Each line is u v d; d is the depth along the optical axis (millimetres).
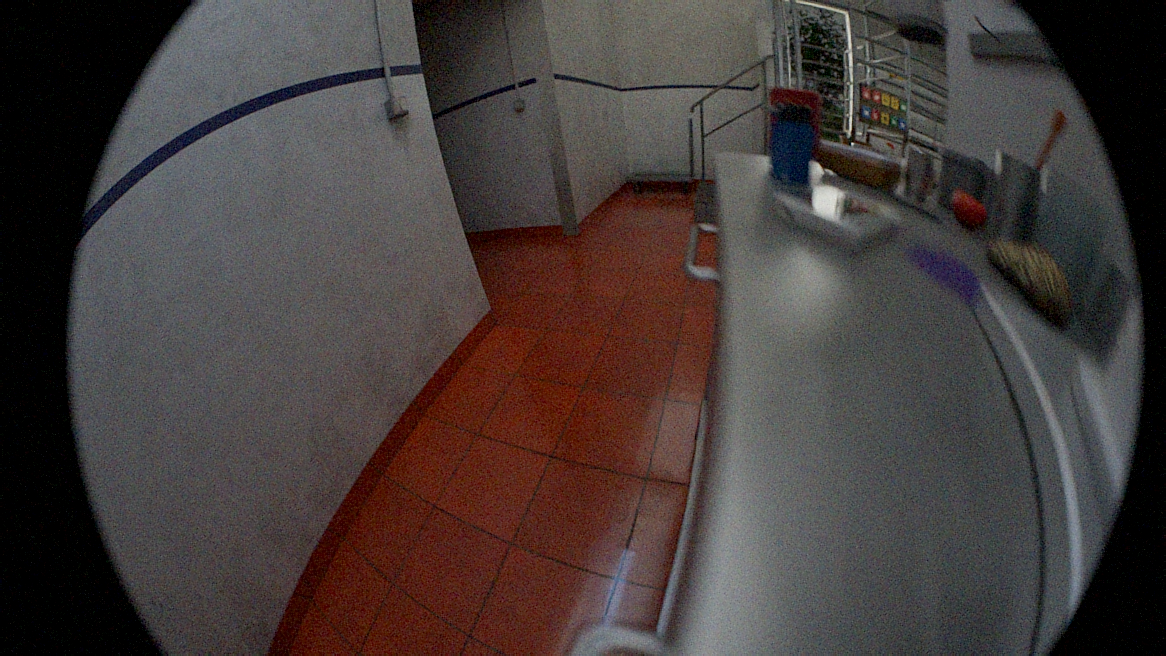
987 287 97
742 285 114
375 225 861
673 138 3362
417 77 783
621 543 769
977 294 93
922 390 62
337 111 551
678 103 3020
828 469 55
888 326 85
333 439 775
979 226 170
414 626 554
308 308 667
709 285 1727
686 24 2236
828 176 318
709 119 3046
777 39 1241
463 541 791
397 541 773
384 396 1004
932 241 150
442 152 2317
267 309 525
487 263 2383
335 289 757
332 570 641
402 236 991
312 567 580
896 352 75
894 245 140
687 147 3390
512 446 1062
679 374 1238
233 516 344
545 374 1328
